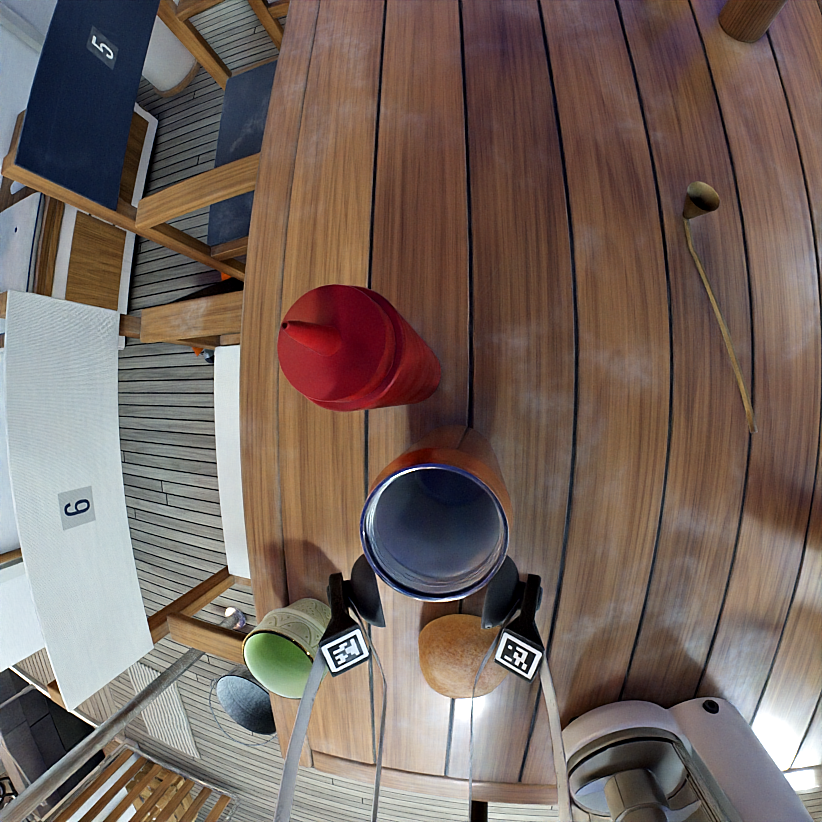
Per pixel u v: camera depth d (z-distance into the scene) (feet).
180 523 4.105
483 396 0.971
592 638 0.933
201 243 2.084
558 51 0.867
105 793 3.614
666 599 0.887
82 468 1.205
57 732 7.526
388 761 1.081
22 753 6.277
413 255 0.989
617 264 0.885
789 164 0.745
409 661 1.042
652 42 0.802
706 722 0.743
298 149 1.043
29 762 6.376
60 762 1.557
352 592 0.517
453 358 0.981
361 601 0.493
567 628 0.947
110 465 1.352
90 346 1.242
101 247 3.392
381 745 0.311
